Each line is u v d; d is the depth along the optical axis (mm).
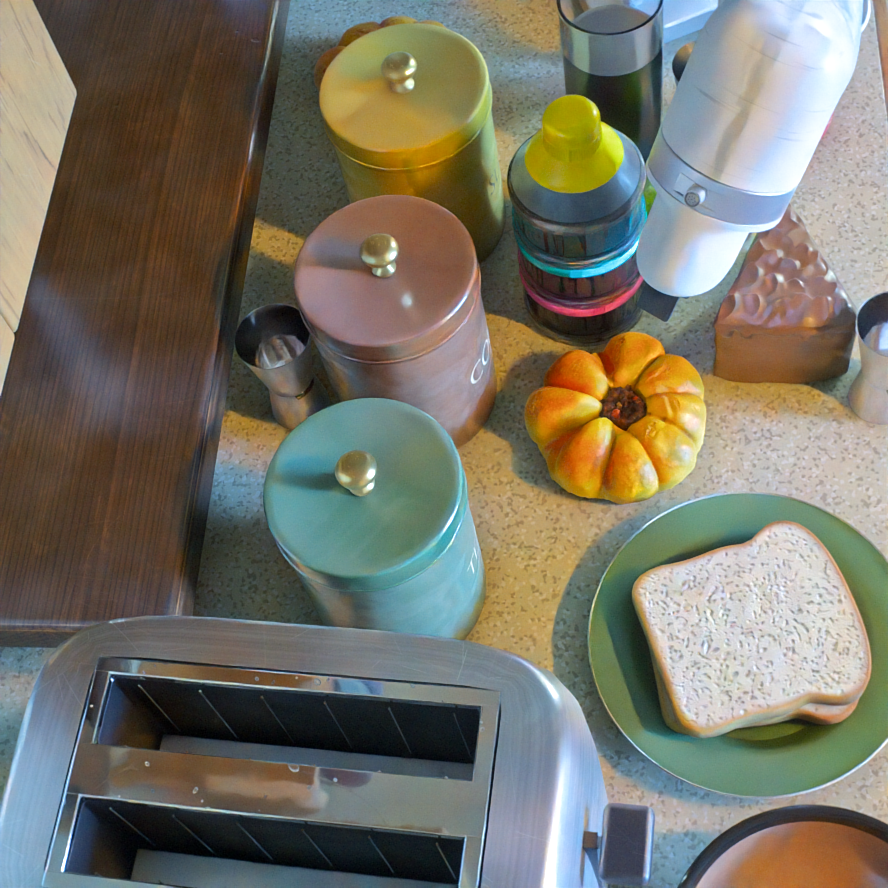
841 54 689
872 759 771
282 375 860
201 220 883
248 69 940
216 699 656
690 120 717
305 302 799
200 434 809
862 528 836
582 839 611
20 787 624
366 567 715
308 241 819
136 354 840
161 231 883
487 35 1064
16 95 311
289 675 632
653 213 765
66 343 851
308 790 606
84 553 780
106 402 827
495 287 953
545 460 885
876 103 987
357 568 716
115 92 947
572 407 856
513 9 1074
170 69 950
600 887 675
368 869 667
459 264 799
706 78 701
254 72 938
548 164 808
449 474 735
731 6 693
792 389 887
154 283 864
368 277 802
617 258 851
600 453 843
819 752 759
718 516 832
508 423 901
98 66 961
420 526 723
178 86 941
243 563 878
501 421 903
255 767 613
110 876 654
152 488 795
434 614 779
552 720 608
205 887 663
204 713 677
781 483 857
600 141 803
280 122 1049
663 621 785
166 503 789
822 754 758
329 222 824
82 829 621
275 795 606
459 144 856
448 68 871
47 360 847
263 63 943
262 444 917
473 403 869
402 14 1086
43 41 325
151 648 648
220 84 937
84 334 852
